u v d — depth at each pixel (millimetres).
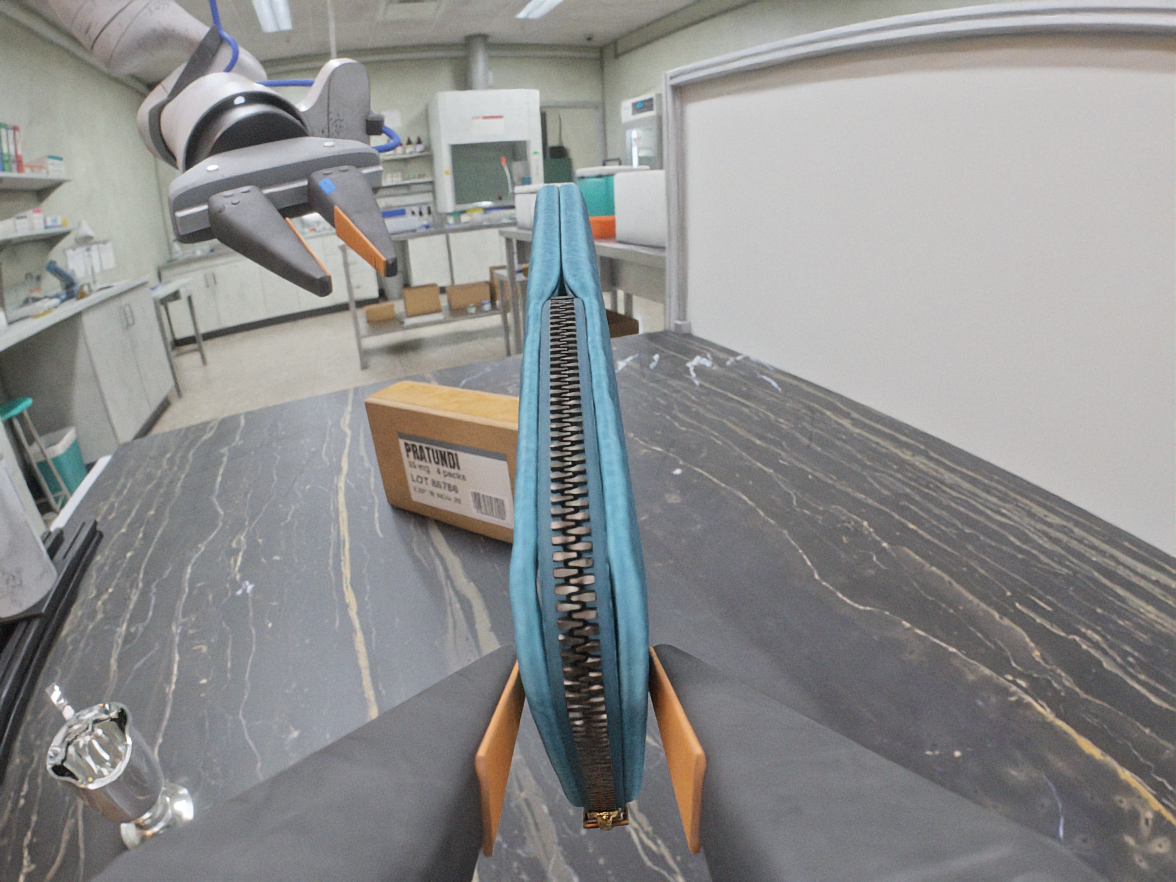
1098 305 486
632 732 87
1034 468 607
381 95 5394
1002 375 625
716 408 864
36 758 280
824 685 381
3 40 1601
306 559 543
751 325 1072
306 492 672
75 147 2753
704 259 1154
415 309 3980
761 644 425
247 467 743
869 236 765
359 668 411
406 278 6337
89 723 254
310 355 4099
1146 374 450
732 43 4227
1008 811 263
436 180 5892
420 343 4152
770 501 616
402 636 446
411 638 444
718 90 961
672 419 831
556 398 98
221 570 523
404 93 5492
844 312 851
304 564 535
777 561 519
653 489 652
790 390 925
